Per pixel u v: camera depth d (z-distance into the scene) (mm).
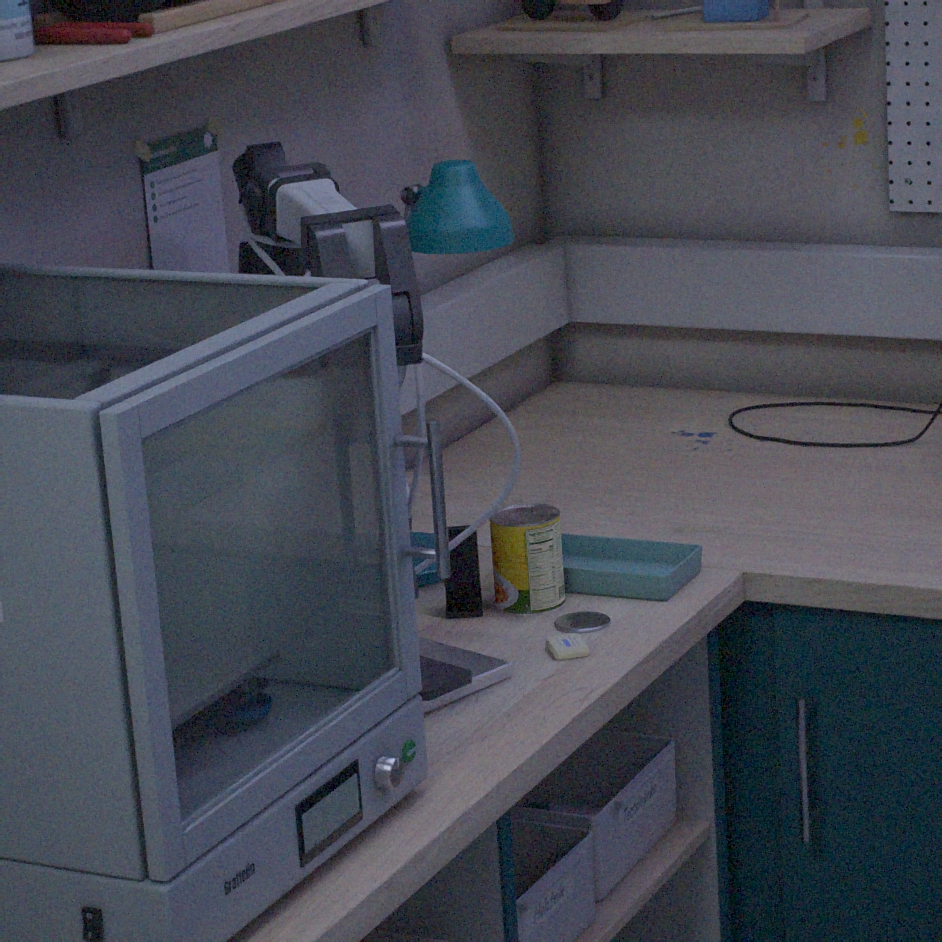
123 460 1956
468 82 3515
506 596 2862
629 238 3679
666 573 2954
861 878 3022
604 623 2809
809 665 2978
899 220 3512
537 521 2847
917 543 3005
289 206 2648
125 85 2821
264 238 2754
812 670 2978
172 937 2057
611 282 3658
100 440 1967
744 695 3046
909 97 3436
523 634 2806
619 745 3037
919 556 2962
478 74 3539
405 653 2365
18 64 2353
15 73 2296
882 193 3513
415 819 2368
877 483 3231
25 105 2669
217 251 2995
